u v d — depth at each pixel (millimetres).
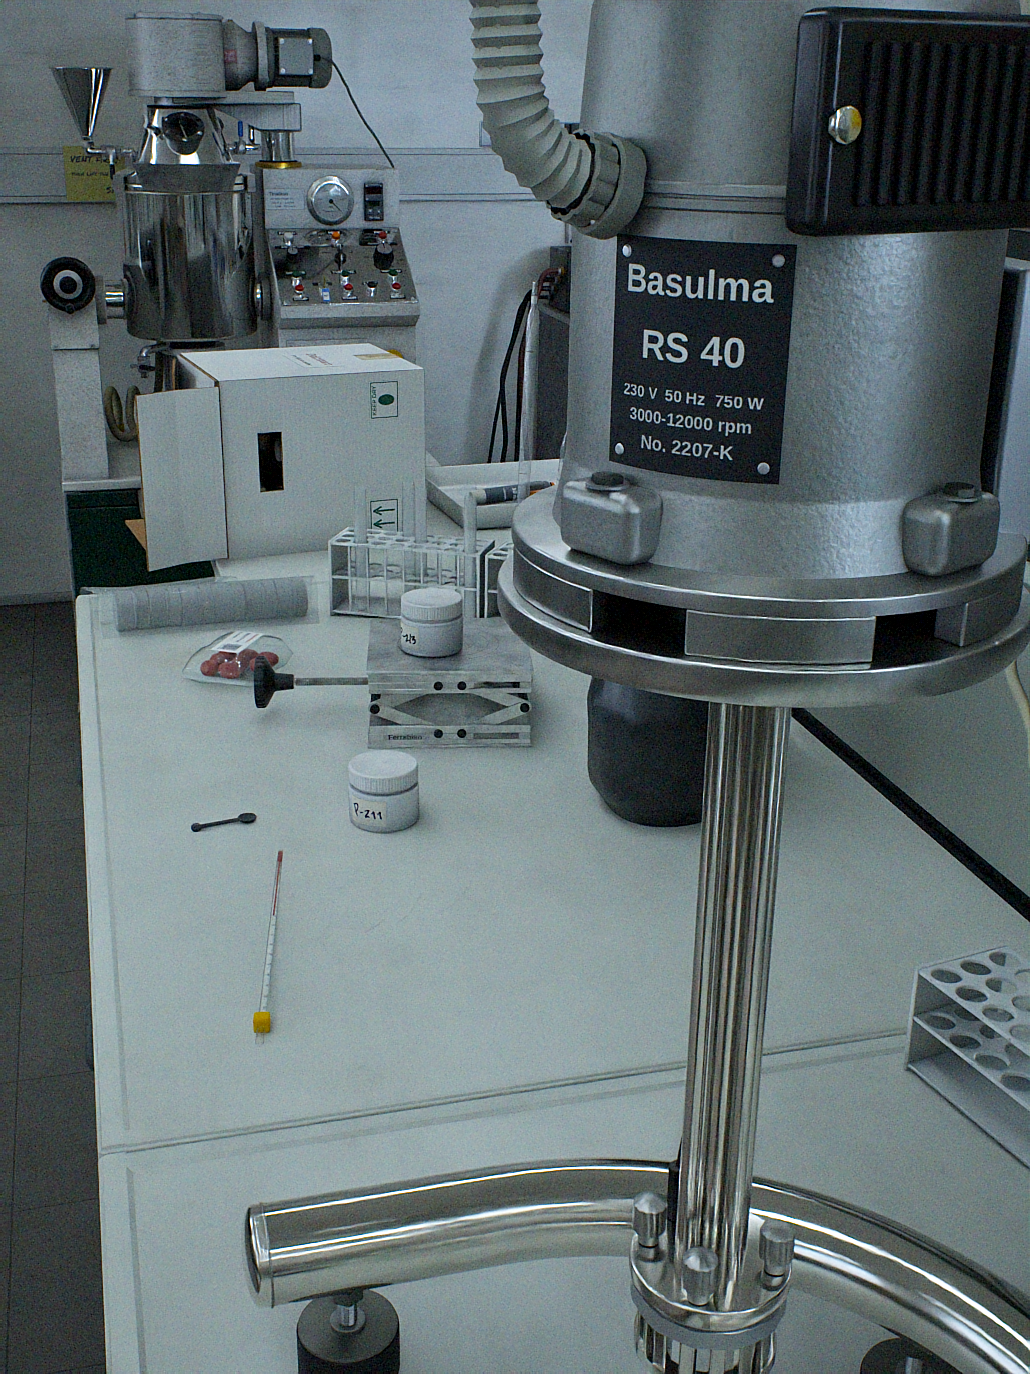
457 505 2403
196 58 3801
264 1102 1050
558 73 4785
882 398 400
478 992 1181
